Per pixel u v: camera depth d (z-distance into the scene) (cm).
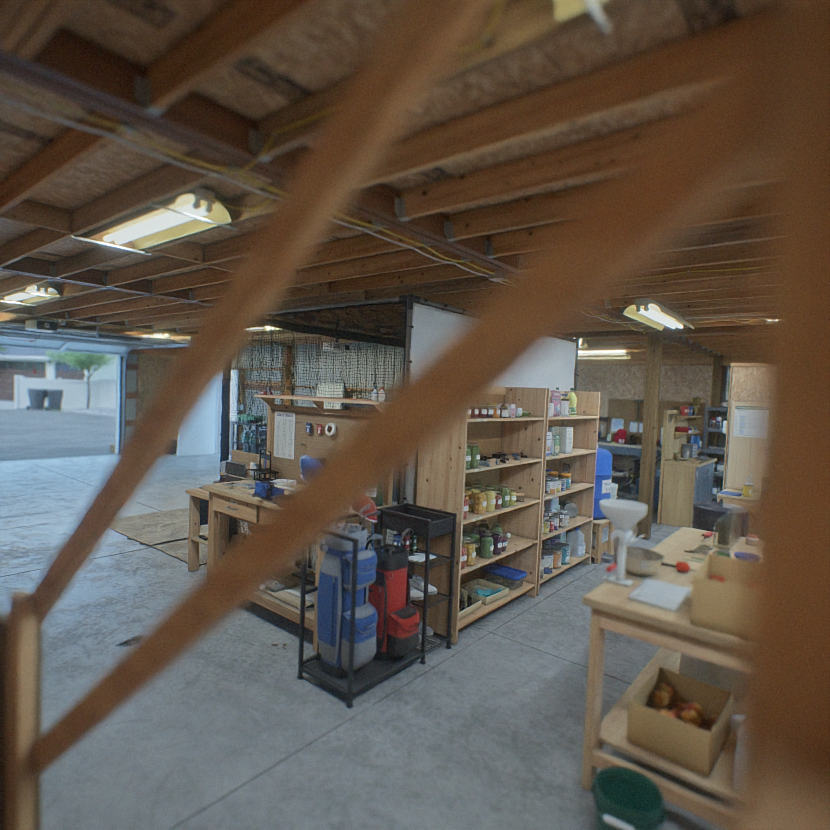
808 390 32.0
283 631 373.1
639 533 667.7
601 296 45.6
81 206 317.8
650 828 192.7
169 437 94.6
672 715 235.7
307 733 264.0
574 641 376.7
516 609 429.1
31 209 310.6
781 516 32.9
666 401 1026.4
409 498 395.6
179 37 158.5
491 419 382.8
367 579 300.2
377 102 59.5
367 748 254.8
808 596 32.1
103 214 297.1
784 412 32.8
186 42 157.2
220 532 451.2
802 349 32.2
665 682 264.9
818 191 31.7
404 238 302.2
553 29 128.6
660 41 151.3
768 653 33.4
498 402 465.6
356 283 473.8
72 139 216.1
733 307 510.7
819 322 31.7
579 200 255.5
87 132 205.9
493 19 129.4
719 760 226.9
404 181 259.5
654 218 41.1
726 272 365.5
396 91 57.8
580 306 45.3
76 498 759.3
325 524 65.9
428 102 188.1
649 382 659.0
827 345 31.5
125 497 105.6
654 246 42.0
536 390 453.1
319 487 66.1
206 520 500.9
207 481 935.1
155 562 504.4
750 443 514.0
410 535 366.2
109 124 181.8
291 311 470.2
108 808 212.6
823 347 31.6
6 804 144.5
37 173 244.2
